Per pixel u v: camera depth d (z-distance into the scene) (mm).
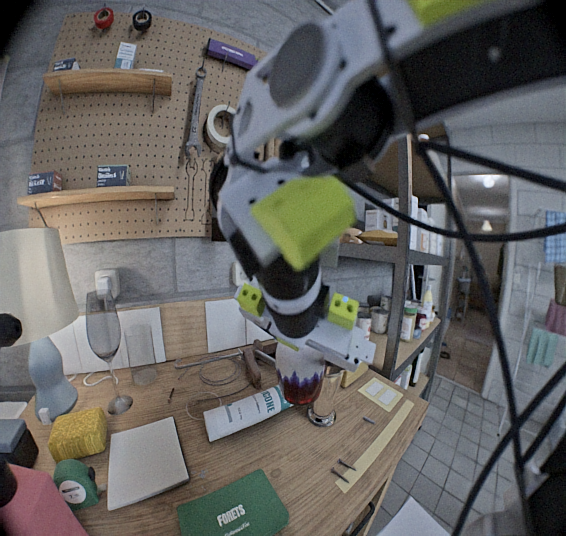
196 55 414
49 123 204
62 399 228
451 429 1191
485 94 52
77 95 239
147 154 408
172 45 363
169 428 307
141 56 320
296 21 601
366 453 299
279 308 161
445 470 888
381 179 974
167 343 528
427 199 1082
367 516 259
